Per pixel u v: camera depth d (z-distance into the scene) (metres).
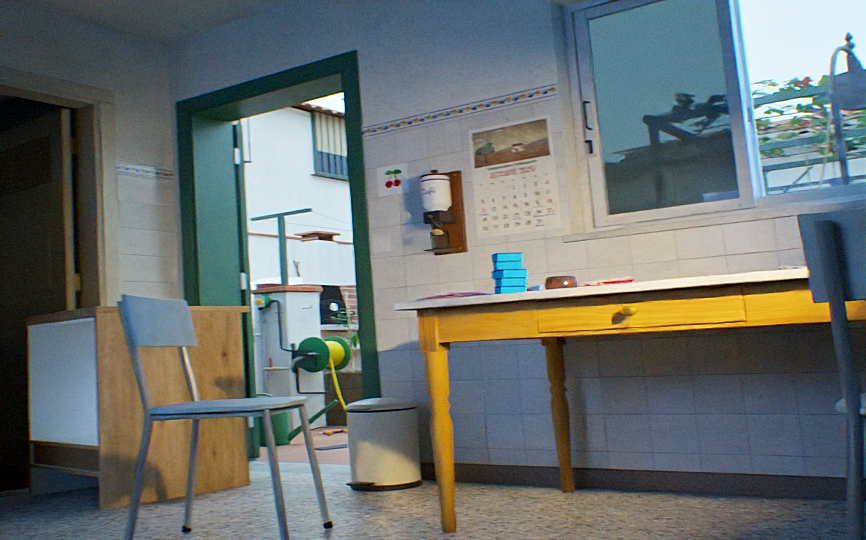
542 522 2.435
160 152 4.231
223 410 2.209
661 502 2.644
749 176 2.841
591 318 2.158
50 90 3.805
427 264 3.393
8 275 4.303
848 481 1.324
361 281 3.562
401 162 3.492
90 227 3.937
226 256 4.268
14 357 4.224
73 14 3.925
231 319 3.459
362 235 3.574
